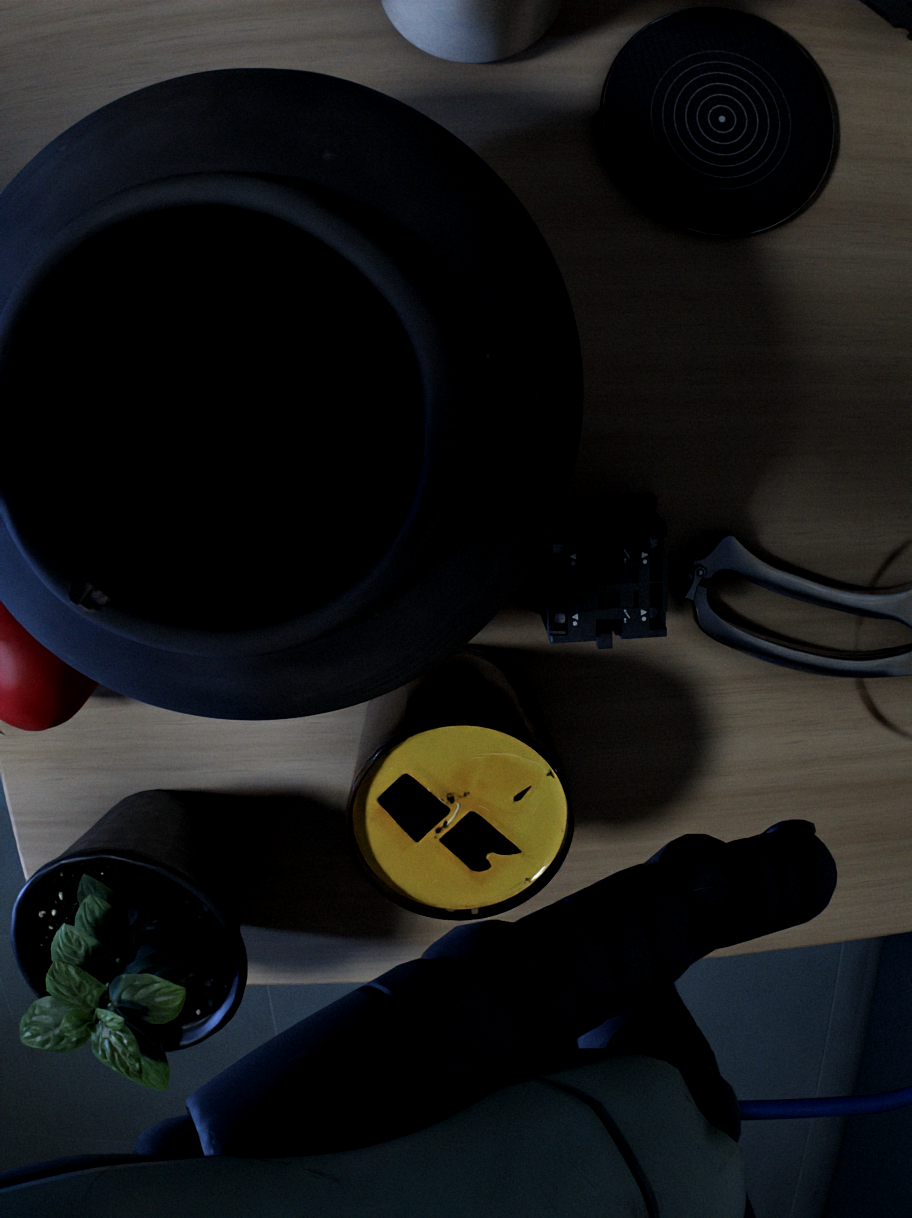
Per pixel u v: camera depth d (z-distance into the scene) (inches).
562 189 16.19
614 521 15.38
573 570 15.56
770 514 17.94
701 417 17.39
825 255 16.68
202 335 16.18
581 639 15.87
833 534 18.11
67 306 14.36
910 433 17.65
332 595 11.12
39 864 19.15
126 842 16.04
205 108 10.25
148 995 13.98
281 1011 54.61
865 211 16.48
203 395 16.47
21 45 14.81
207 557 16.10
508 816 15.59
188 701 12.28
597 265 16.58
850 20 15.47
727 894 5.77
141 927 15.74
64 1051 14.33
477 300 10.82
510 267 11.11
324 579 16.11
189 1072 55.70
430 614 11.89
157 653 11.56
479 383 10.94
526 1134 4.14
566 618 15.98
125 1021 14.59
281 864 19.38
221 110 10.24
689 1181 4.25
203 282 15.76
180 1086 56.00
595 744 19.00
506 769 15.35
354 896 19.66
